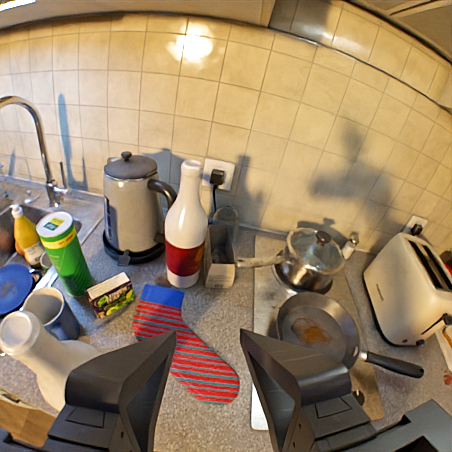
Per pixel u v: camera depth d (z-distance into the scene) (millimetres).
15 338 94
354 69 414
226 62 433
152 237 500
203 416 286
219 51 418
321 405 54
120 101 488
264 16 305
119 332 364
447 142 479
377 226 683
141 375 67
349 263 679
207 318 437
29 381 232
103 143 560
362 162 556
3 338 89
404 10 254
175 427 262
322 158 561
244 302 489
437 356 430
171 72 448
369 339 460
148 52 416
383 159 543
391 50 370
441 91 400
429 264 439
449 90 377
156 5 308
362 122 490
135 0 274
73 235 327
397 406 324
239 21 375
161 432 250
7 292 441
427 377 379
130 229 452
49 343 118
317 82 445
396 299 450
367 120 485
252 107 495
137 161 437
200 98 487
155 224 493
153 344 92
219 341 403
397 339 429
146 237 485
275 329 442
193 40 402
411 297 406
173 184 636
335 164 568
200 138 549
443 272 431
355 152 541
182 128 534
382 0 255
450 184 557
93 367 57
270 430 75
